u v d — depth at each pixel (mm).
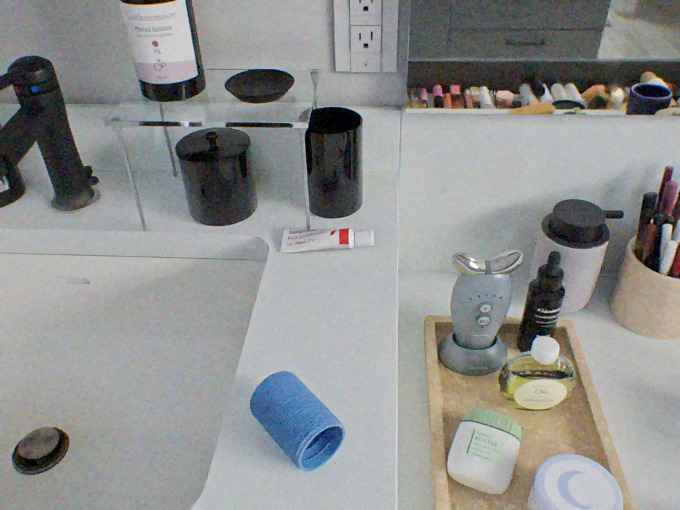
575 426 631
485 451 575
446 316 742
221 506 419
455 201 776
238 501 422
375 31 655
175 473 635
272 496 424
